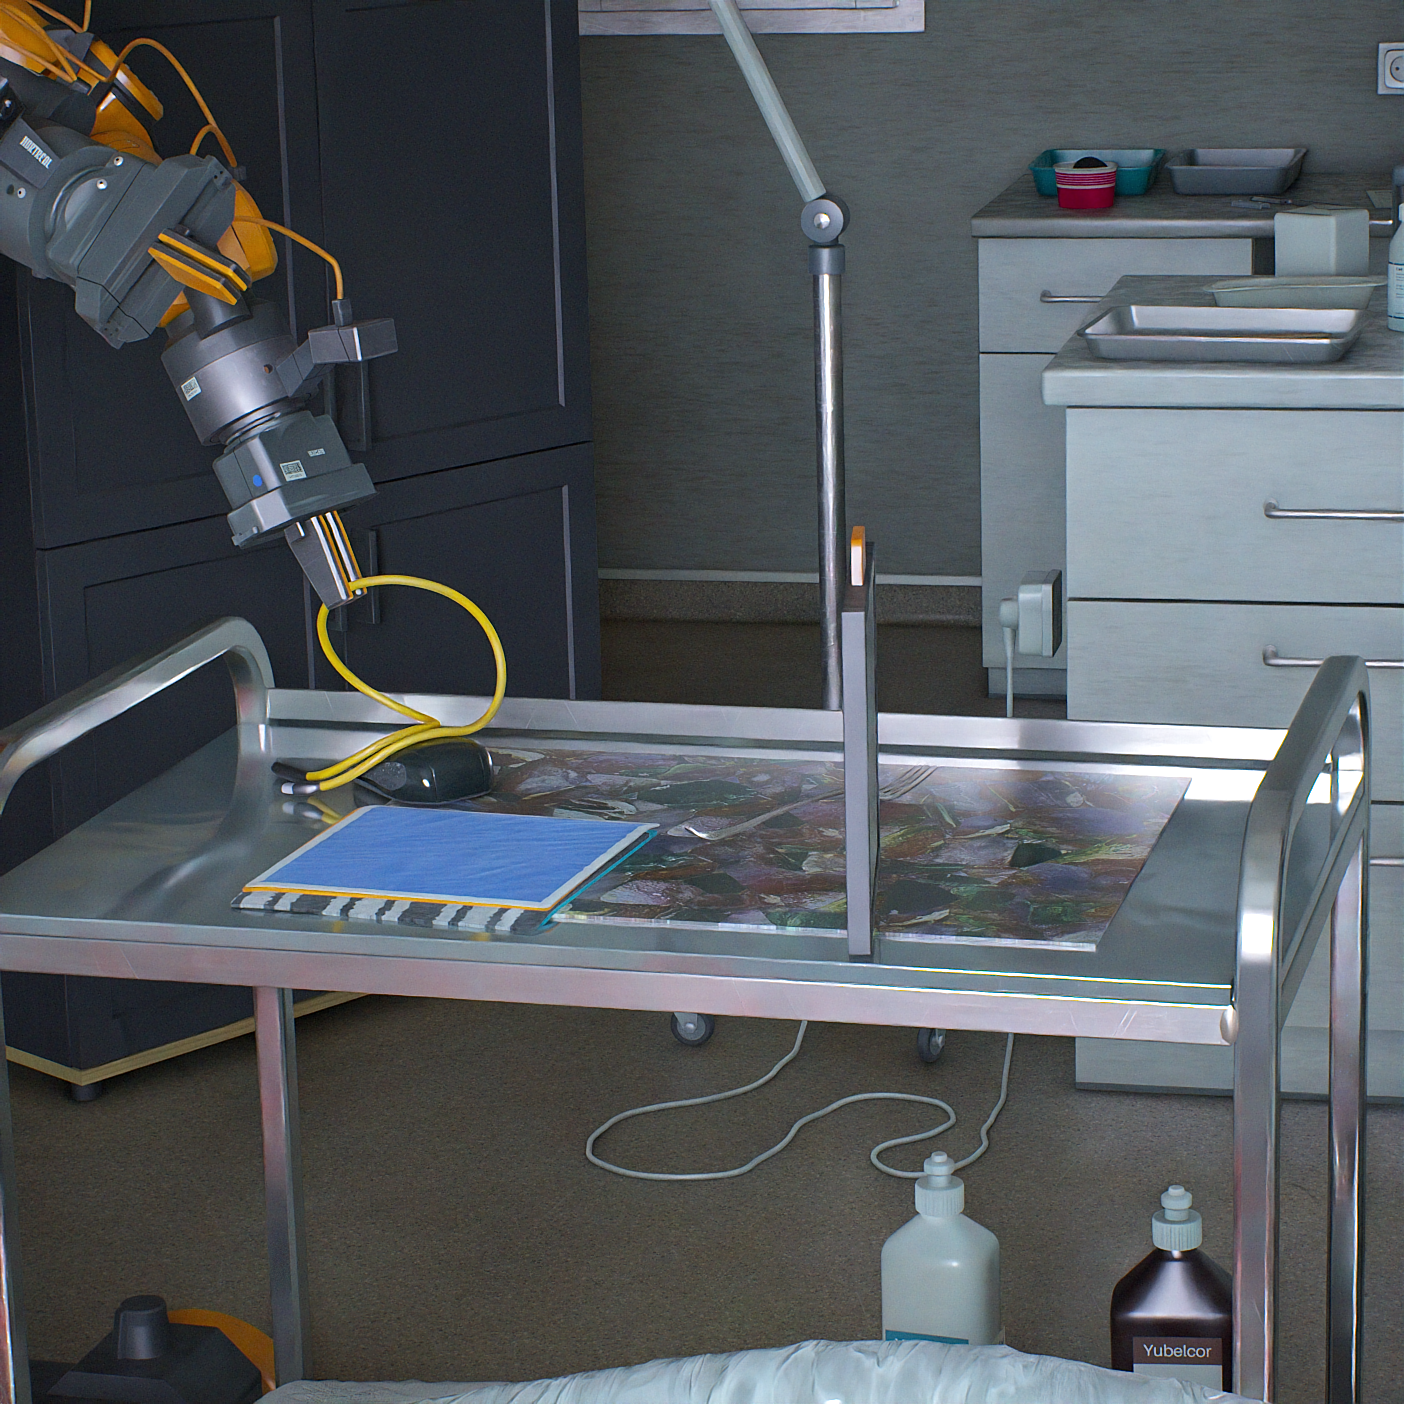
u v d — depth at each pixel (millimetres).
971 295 6275
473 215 4470
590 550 4677
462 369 4493
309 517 2656
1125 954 2270
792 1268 3748
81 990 4222
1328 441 3925
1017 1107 4167
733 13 4295
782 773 2676
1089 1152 4030
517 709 2808
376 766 2647
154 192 2338
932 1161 2690
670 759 2720
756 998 2291
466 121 4441
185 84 4149
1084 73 6153
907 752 2731
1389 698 3974
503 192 4498
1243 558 3971
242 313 2616
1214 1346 2670
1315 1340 3549
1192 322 4138
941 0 6173
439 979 2343
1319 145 6101
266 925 2372
